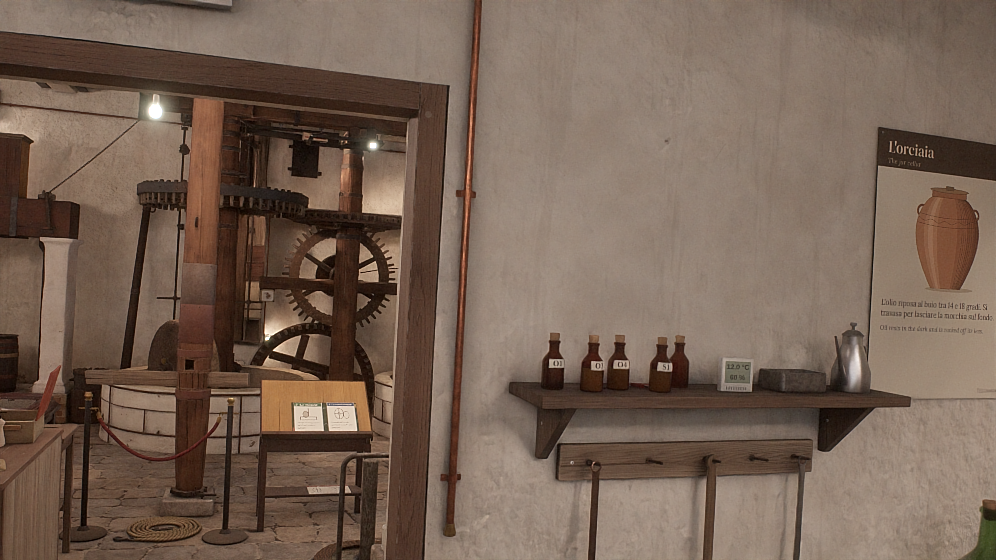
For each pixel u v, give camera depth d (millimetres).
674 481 1859
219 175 5755
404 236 1734
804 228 1962
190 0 1477
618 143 1801
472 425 1703
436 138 1667
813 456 1982
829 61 1978
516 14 1720
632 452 1798
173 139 9773
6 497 3286
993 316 2155
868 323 2028
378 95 1628
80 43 1455
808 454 1948
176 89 1575
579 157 1772
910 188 2056
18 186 8458
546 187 1748
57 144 9368
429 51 1662
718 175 1883
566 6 1756
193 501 5602
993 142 2155
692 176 1862
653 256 1833
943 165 2090
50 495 4108
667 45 1835
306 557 4952
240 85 1545
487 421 1714
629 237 1813
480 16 1671
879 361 2032
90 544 4921
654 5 1823
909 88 2060
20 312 9273
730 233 1897
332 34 1600
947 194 2096
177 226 9525
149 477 6574
